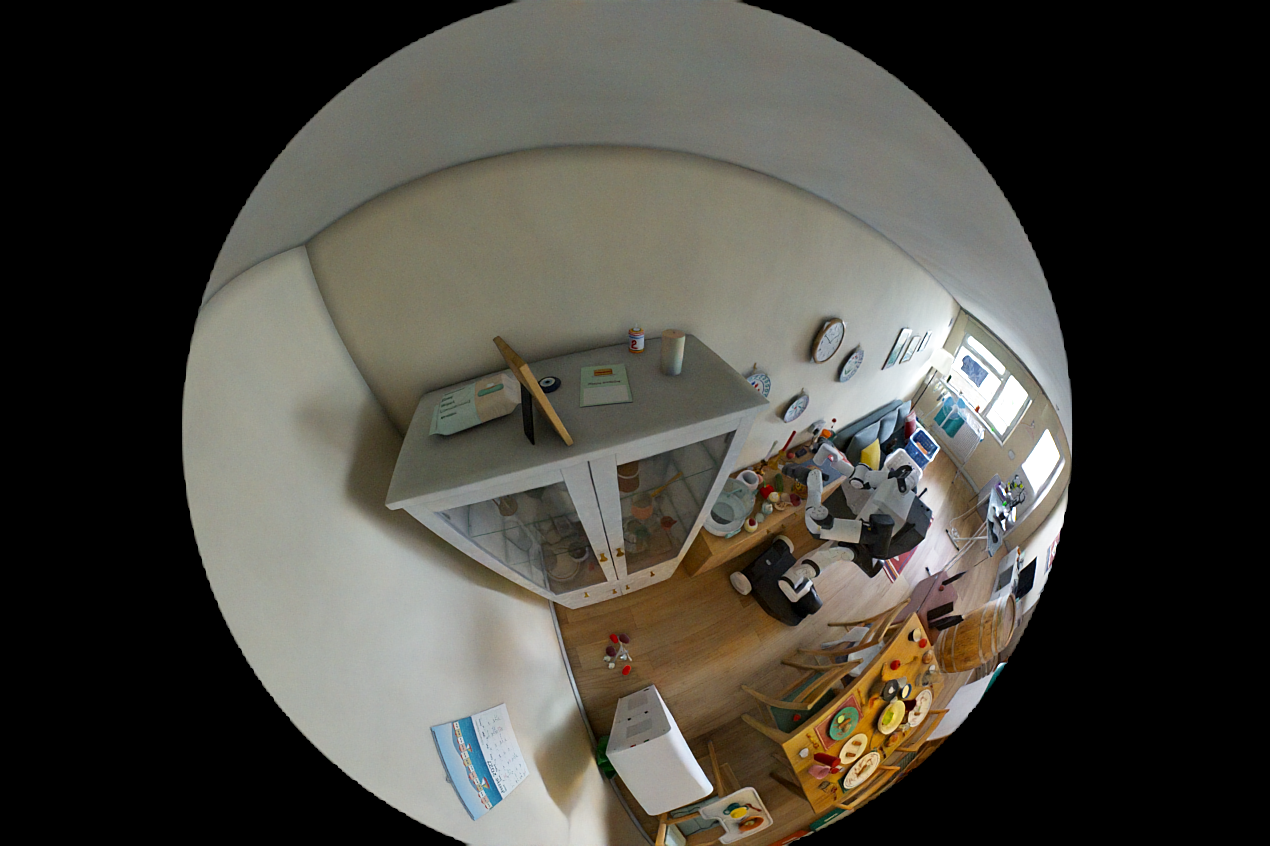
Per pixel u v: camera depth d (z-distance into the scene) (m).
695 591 1.716
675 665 1.326
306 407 0.257
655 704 0.837
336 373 0.352
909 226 0.298
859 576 1.560
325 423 0.310
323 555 0.226
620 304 0.605
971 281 0.304
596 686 1.227
